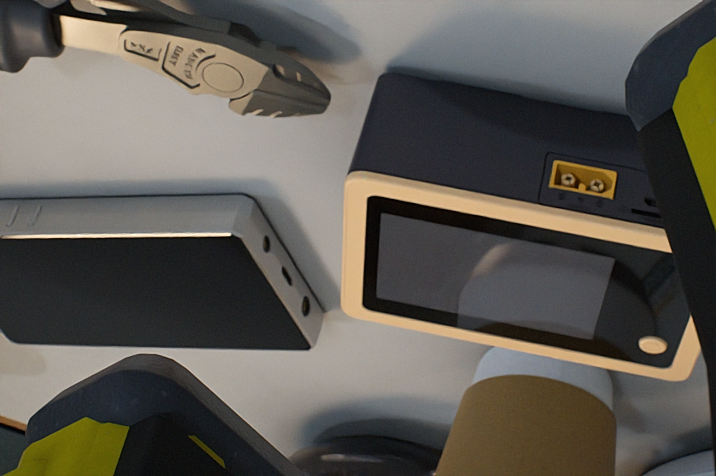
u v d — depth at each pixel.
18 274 0.530
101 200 0.506
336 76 0.436
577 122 0.418
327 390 0.581
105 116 0.473
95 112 0.473
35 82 0.467
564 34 0.403
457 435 0.507
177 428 0.104
